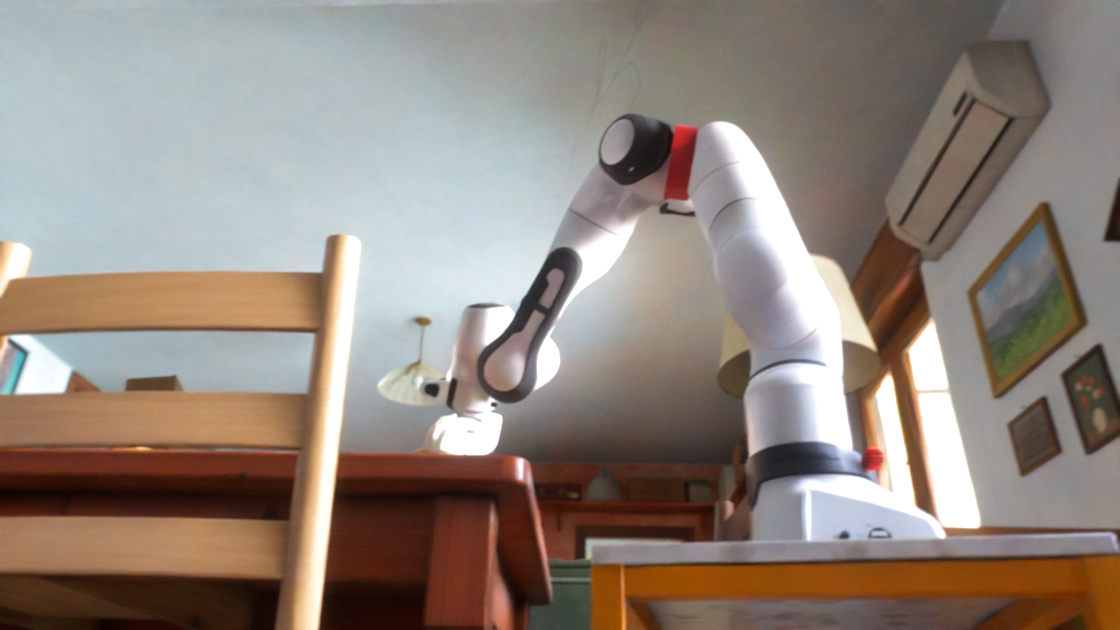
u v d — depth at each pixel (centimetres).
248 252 431.8
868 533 80.5
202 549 66.7
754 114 330.0
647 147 114.3
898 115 328.1
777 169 359.7
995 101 257.1
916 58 301.8
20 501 97.0
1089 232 233.9
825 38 294.8
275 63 313.3
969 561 62.8
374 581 90.6
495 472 89.4
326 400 71.0
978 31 290.0
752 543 66.8
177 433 70.3
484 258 430.1
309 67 314.6
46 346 540.2
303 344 526.3
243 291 75.4
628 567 68.2
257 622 151.2
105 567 66.4
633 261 428.5
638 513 690.6
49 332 75.6
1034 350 260.0
